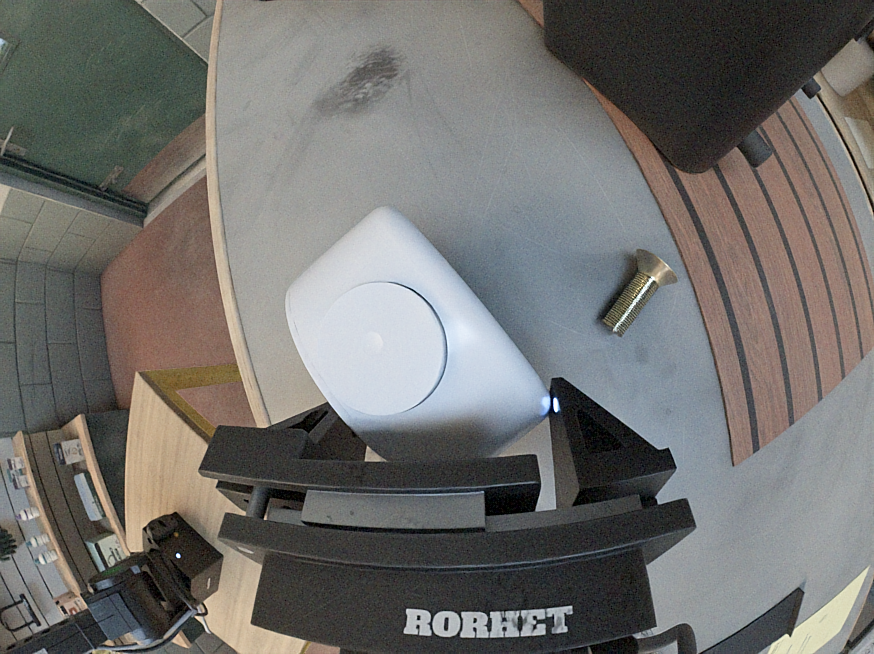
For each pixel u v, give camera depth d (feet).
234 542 0.191
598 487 0.279
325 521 0.212
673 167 0.609
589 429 0.353
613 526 0.177
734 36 0.233
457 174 0.690
